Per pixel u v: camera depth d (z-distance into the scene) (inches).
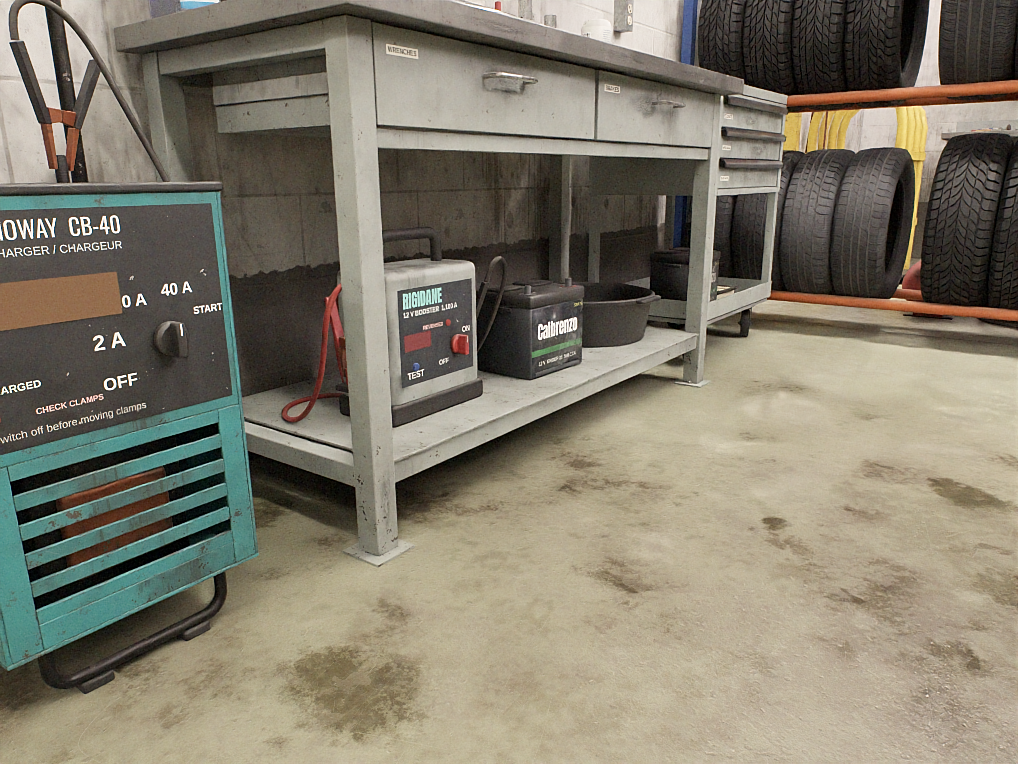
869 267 112.70
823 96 114.48
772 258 116.39
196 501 40.40
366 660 40.33
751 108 101.55
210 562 41.69
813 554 51.19
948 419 79.11
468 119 51.45
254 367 67.95
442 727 35.36
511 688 38.02
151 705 37.01
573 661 40.10
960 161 104.25
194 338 38.82
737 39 116.35
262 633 42.81
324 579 48.53
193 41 49.92
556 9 96.25
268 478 65.04
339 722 35.74
